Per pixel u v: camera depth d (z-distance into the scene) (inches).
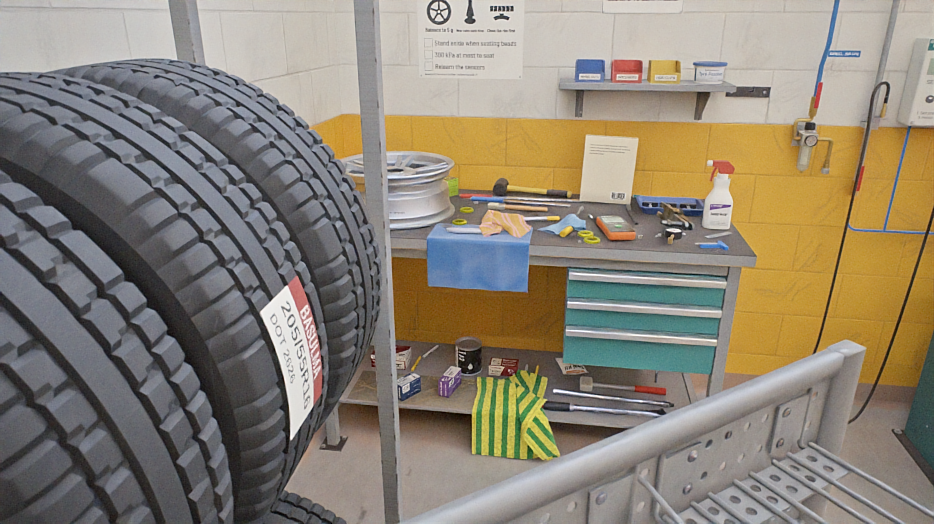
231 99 32.45
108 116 24.40
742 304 107.53
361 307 35.50
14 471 14.51
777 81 94.50
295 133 34.13
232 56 71.29
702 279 79.88
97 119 23.85
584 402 97.25
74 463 15.88
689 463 25.98
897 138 94.77
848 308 105.00
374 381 102.75
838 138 96.01
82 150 21.89
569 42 96.98
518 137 103.29
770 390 27.10
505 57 99.12
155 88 29.94
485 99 101.94
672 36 94.50
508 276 83.18
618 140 95.02
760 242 103.35
